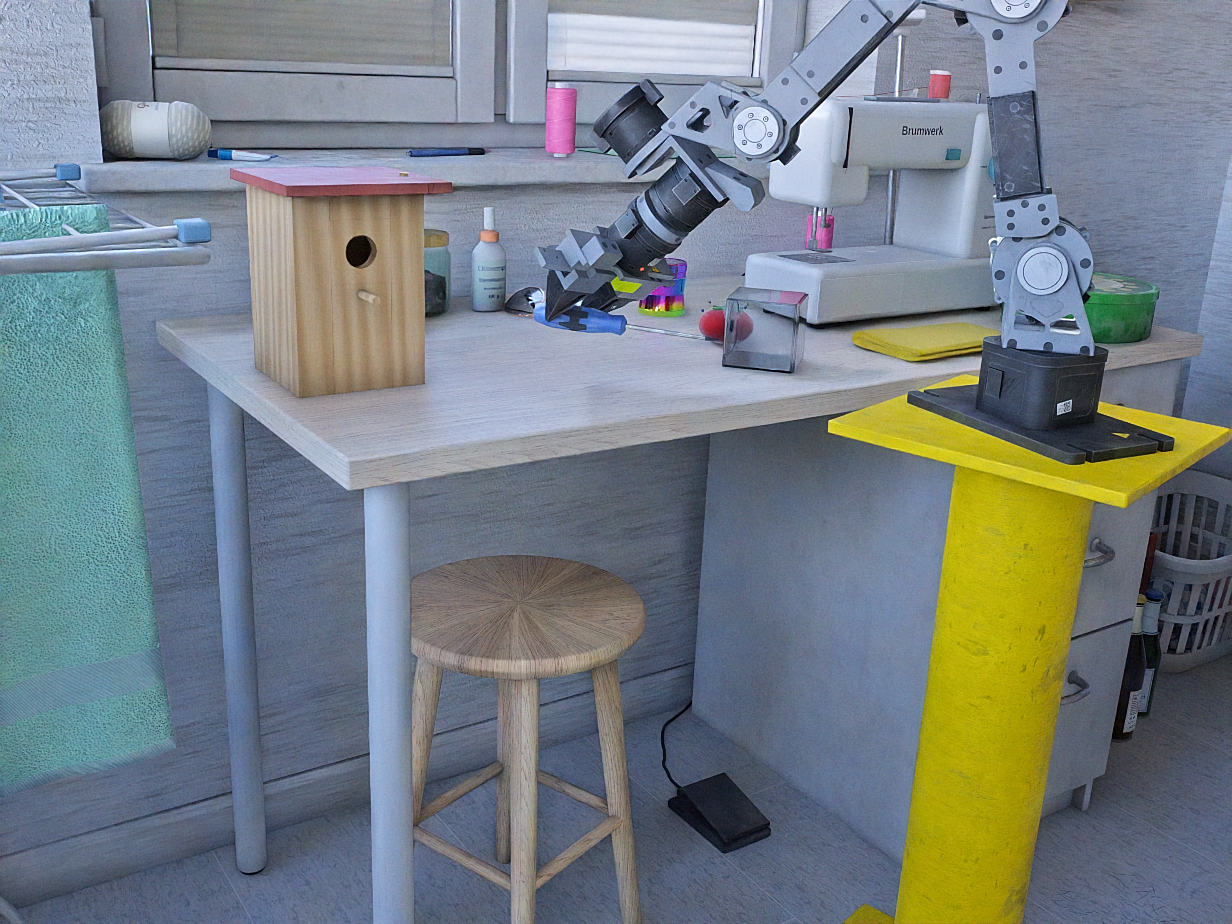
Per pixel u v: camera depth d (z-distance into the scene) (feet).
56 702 3.606
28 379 3.305
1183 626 7.569
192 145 4.762
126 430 3.474
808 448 5.889
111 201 4.686
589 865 5.659
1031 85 3.373
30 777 3.617
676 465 6.604
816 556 5.948
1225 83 8.335
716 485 6.533
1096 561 5.294
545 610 4.676
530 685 4.432
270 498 5.378
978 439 3.558
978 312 5.694
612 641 4.451
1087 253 3.456
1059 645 3.775
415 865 5.607
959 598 3.799
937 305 5.491
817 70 3.497
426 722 4.781
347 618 5.757
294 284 3.740
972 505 3.706
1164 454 3.491
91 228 3.275
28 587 3.463
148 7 5.118
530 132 6.215
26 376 3.300
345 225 3.772
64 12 4.423
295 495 5.439
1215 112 8.364
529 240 5.727
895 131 5.126
